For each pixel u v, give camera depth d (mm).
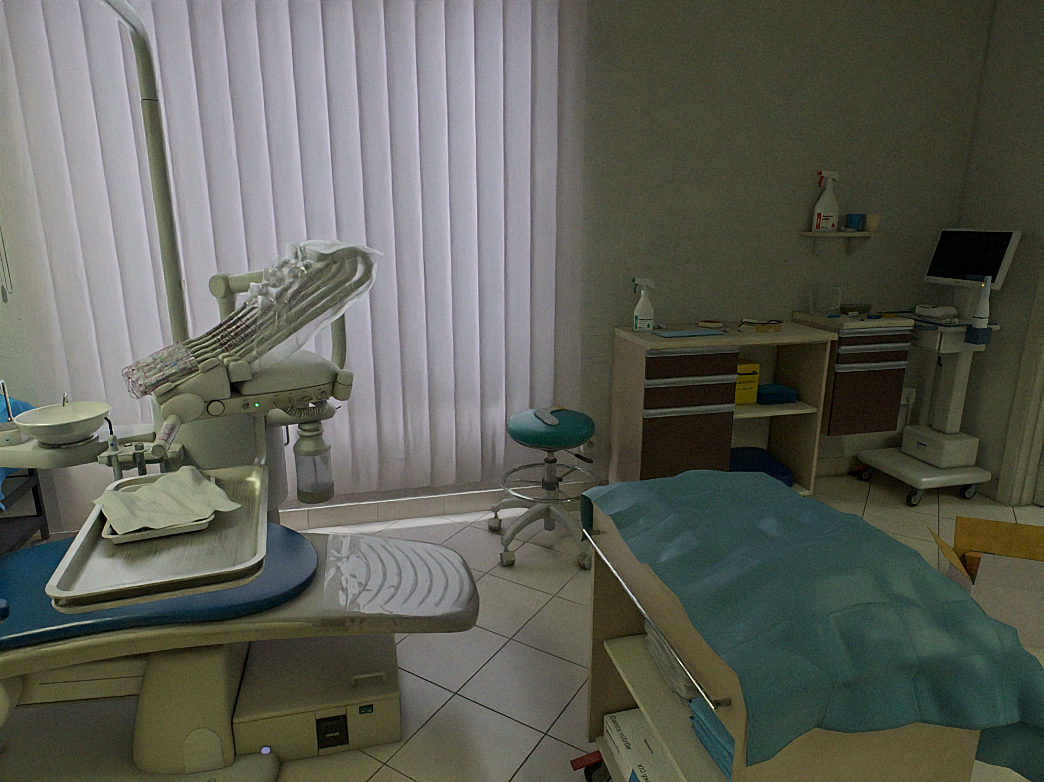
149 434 2095
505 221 2733
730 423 2885
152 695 1579
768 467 3147
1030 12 2944
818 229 3077
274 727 1658
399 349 2778
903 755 1003
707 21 2815
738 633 958
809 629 918
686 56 2830
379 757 1703
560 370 2956
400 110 2542
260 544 1077
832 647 915
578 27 2627
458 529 2939
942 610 997
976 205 3256
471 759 1697
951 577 2356
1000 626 979
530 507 2813
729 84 2904
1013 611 2132
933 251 3364
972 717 923
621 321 3057
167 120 2363
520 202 2741
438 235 2693
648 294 2902
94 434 2045
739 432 3347
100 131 2324
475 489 3008
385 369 2774
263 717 1641
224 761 1616
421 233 2682
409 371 2798
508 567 2622
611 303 3024
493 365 2882
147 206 2416
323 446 2221
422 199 2633
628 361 2907
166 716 1577
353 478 2847
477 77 2573
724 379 2838
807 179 3103
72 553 1048
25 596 1557
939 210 3313
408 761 1691
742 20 2849
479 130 2623
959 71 3151
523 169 2713
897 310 3401
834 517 1183
